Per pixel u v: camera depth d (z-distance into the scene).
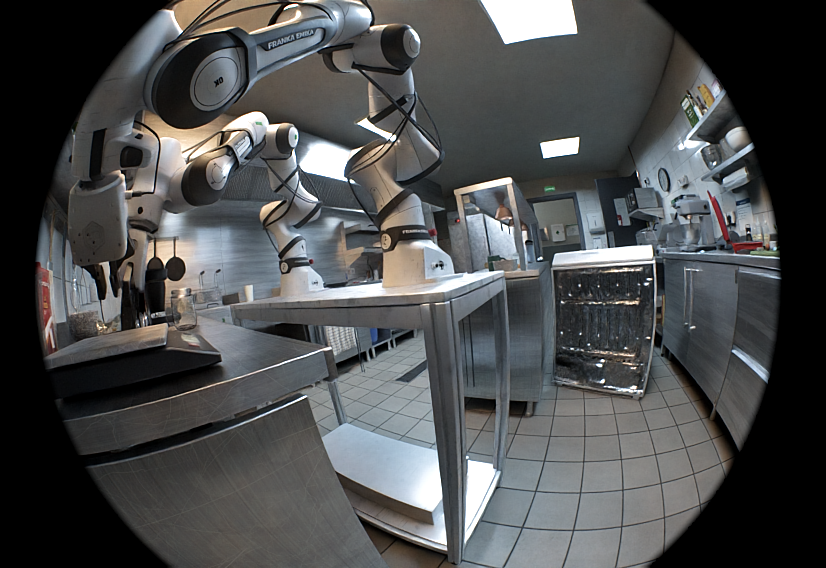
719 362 0.381
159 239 1.429
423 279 0.562
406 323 0.371
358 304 0.415
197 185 0.285
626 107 1.296
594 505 0.437
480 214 4.130
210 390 0.134
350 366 2.645
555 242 5.602
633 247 0.993
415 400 1.741
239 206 2.193
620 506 0.352
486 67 1.274
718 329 0.436
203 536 0.064
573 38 0.720
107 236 0.112
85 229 0.076
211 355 0.174
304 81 1.236
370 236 3.867
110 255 0.125
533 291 1.159
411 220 0.574
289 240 0.842
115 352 0.086
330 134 2.110
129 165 0.099
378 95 0.439
